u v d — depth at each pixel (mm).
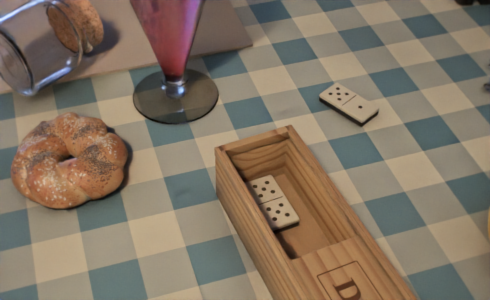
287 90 603
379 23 677
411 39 659
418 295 454
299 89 604
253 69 624
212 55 638
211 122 573
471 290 457
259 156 499
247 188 503
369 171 534
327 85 609
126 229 492
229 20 673
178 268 468
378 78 616
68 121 531
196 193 517
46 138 518
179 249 480
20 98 593
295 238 481
